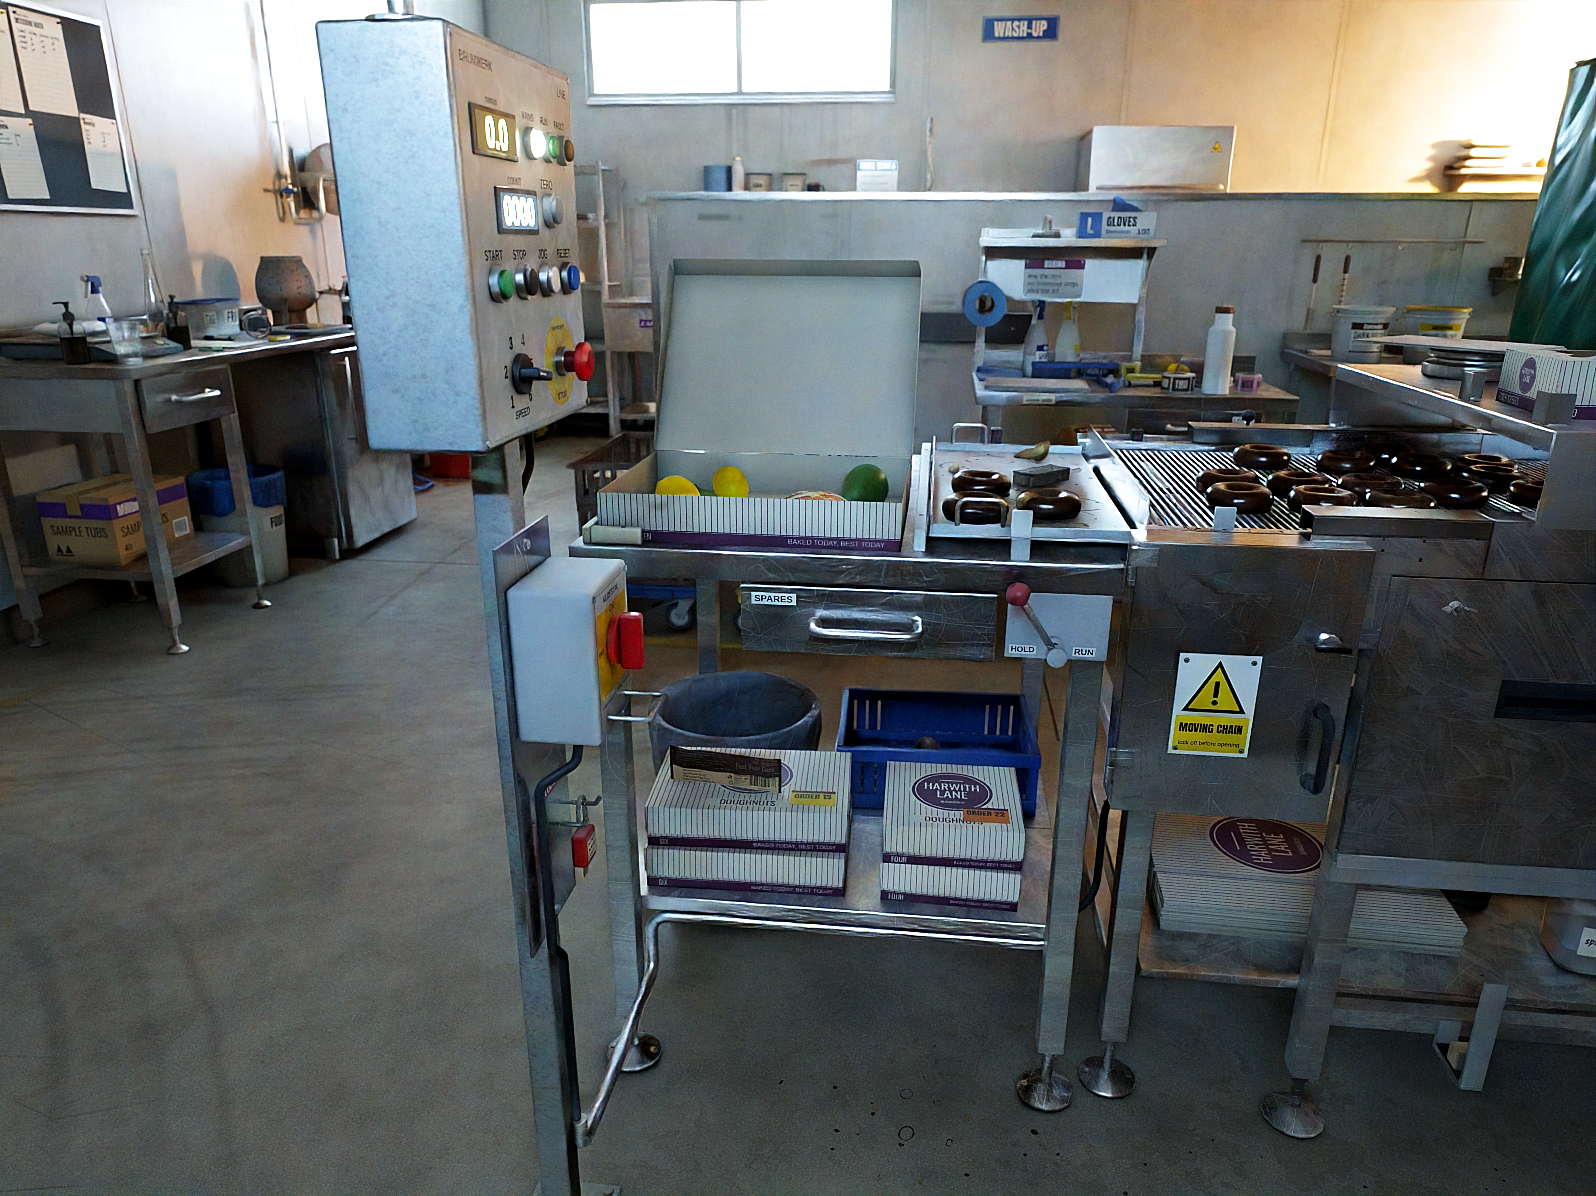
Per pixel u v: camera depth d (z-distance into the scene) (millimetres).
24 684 3198
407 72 850
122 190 3887
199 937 2044
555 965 1301
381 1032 1801
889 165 6876
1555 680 1338
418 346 921
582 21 6825
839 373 1735
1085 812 1494
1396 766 1400
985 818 1642
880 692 2149
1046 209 4327
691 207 4490
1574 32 6208
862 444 1704
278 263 4424
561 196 1105
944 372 4584
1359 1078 1712
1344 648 1304
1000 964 1978
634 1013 1628
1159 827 1895
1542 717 1353
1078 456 1956
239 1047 1766
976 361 3516
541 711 1119
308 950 2008
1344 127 6505
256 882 2219
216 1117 1625
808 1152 1568
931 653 1429
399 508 4797
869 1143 1584
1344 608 1311
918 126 6788
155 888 2197
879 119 6802
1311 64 6419
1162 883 1729
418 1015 1841
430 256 895
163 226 4134
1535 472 1804
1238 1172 1537
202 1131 1600
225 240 4495
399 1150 1568
